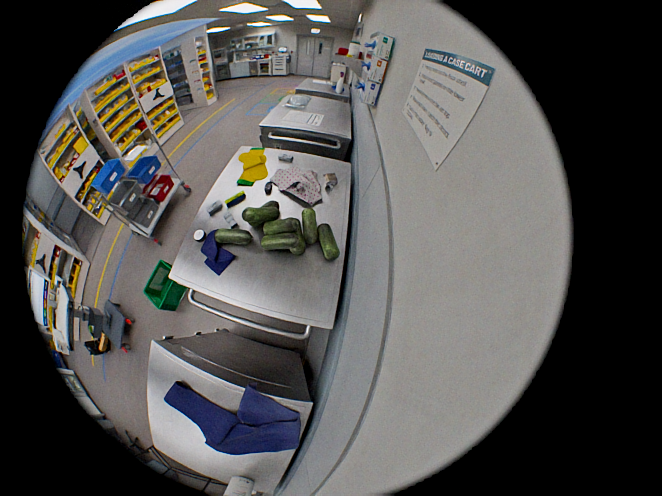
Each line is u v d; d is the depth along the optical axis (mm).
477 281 112
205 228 616
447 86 133
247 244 595
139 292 1314
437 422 53
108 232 1604
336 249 548
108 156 1615
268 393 382
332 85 1629
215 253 545
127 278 1357
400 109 361
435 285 189
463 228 152
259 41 3575
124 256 1475
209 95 3266
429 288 201
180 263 545
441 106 172
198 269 542
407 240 302
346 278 626
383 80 491
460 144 149
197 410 292
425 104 224
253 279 541
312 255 588
